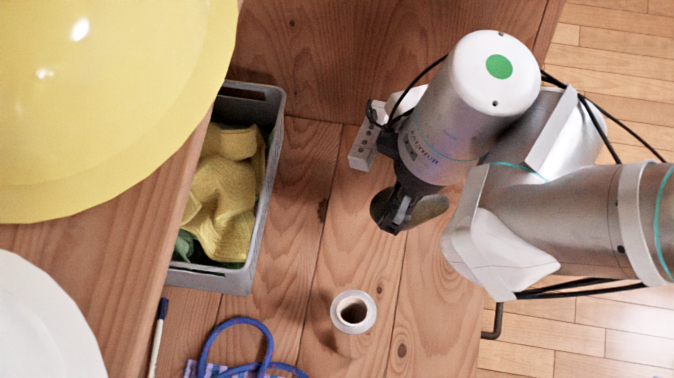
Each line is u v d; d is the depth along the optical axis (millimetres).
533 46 1248
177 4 579
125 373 535
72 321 542
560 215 803
